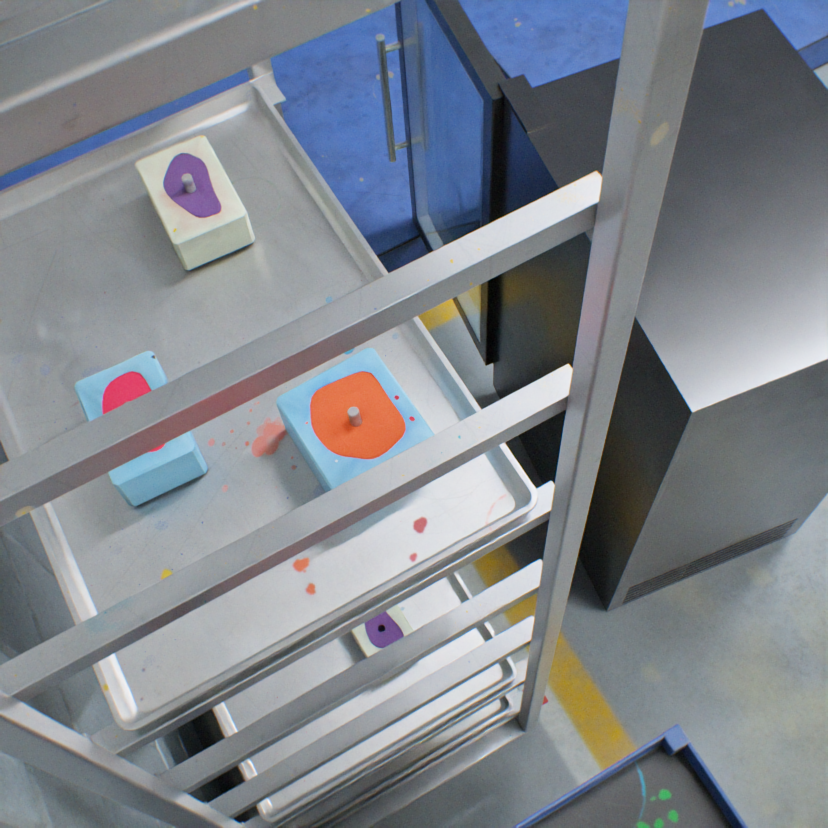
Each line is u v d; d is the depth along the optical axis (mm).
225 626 885
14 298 1063
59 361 1023
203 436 974
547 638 1196
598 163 1346
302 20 315
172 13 299
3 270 1081
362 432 898
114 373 948
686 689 1861
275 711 1056
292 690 1479
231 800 1217
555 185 1340
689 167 1336
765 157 1337
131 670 872
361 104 2424
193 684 864
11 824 793
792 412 1324
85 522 939
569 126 1377
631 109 457
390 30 2527
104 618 680
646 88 438
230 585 679
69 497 952
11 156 301
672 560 1771
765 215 1296
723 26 1443
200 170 1063
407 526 918
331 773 1422
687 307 1241
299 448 942
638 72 437
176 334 1030
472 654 1280
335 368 930
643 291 1255
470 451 707
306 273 1055
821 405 1346
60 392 1006
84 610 892
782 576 1947
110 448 485
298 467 952
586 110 1388
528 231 549
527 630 1290
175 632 886
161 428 493
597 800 1042
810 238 1277
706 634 1905
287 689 1480
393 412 905
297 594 895
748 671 1869
